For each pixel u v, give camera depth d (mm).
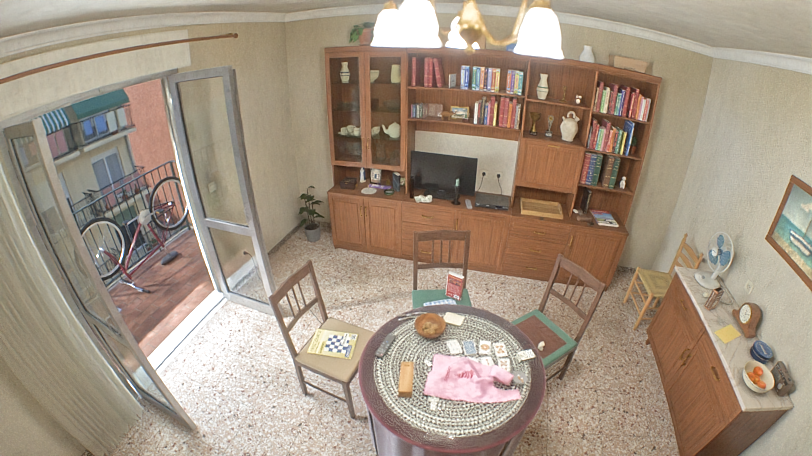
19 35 851
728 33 1397
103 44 1336
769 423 1170
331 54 2916
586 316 2048
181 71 2097
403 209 3391
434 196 3405
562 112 2942
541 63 2777
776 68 1424
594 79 2495
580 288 3321
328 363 1978
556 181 2983
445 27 2613
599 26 2454
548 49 682
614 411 2077
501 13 2643
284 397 2222
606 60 2595
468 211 3209
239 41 2606
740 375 1321
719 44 1884
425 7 673
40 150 864
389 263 3686
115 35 1475
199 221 2686
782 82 1386
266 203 3532
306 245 3953
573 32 2563
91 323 1596
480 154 3376
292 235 4133
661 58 2415
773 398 1138
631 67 2360
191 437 1827
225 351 2531
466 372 1591
